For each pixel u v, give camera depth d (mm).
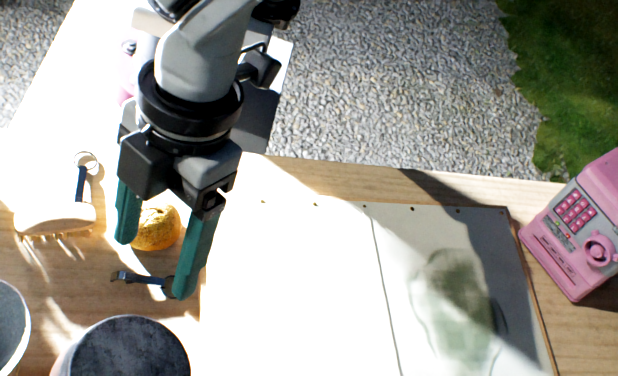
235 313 940
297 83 2255
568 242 1087
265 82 579
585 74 2673
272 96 1235
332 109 2243
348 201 1079
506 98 2492
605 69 2721
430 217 1108
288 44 1305
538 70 2608
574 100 2583
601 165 1017
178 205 1018
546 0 2830
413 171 1171
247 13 468
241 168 1079
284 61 1282
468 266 1080
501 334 1039
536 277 1135
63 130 1087
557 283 1126
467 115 2397
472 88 2469
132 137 522
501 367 1012
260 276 976
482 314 1045
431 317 1018
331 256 1023
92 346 705
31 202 958
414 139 2278
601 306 1143
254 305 953
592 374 1075
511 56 2609
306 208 1052
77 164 1005
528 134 2435
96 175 1005
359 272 1023
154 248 959
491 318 1046
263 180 1080
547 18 2775
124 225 624
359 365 953
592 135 2518
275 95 1237
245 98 1216
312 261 1011
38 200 962
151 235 950
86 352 701
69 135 1025
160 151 520
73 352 697
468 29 2613
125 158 525
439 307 1032
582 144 2481
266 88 590
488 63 2555
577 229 1063
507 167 2332
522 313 1068
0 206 943
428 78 2432
